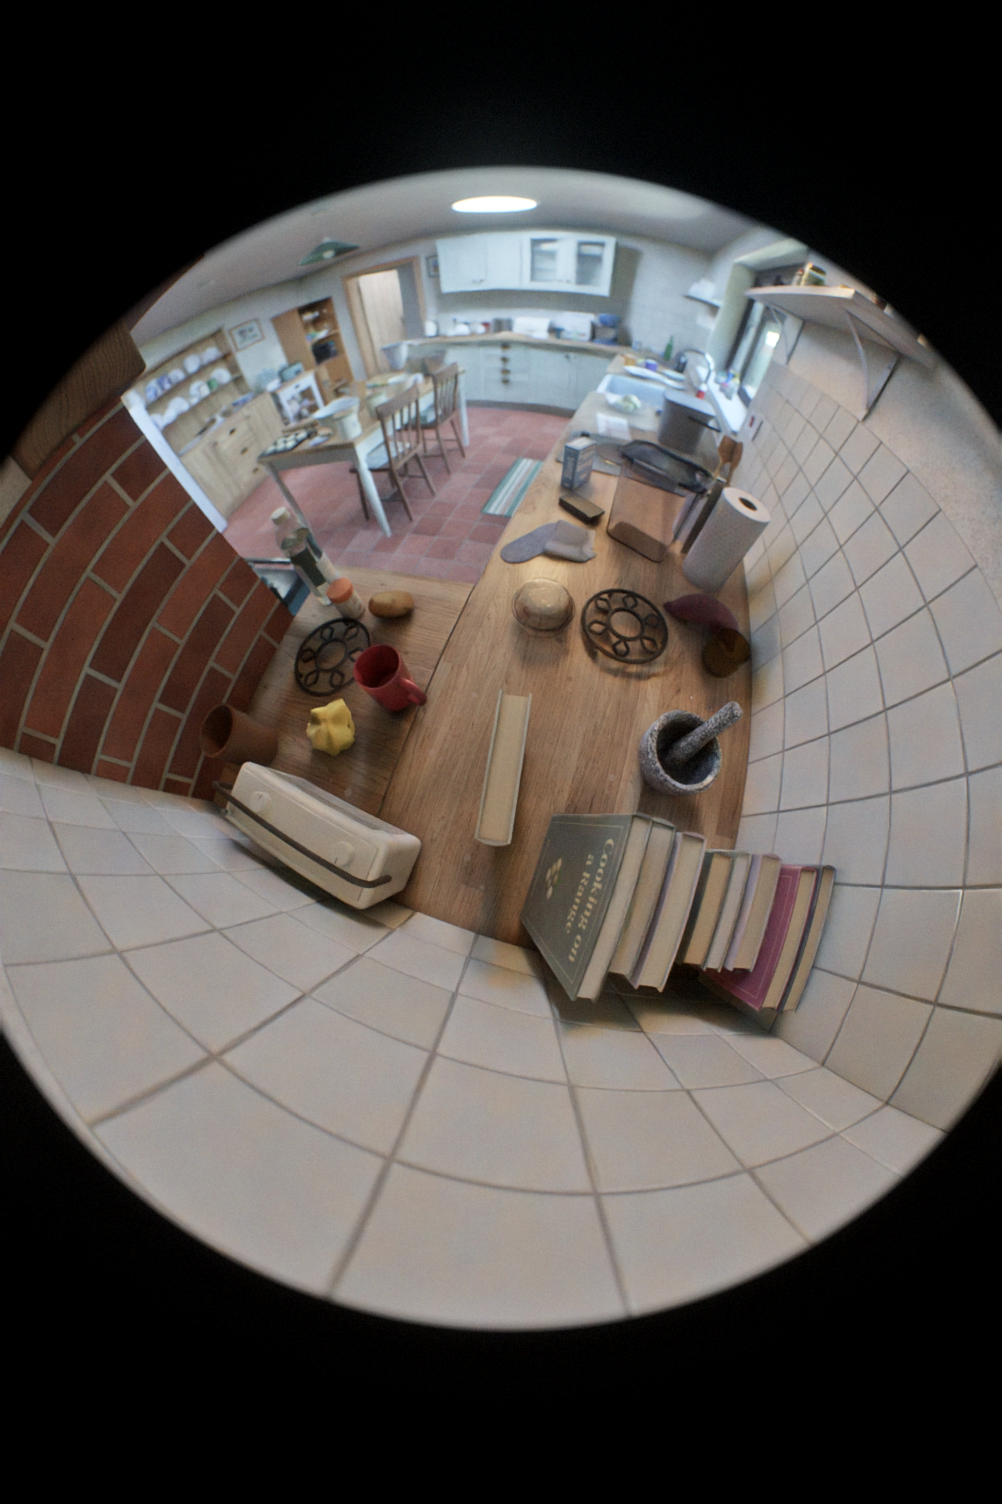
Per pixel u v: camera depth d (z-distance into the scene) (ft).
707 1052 0.678
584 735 1.796
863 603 0.881
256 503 6.980
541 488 2.365
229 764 1.764
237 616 1.541
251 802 1.148
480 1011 0.802
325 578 1.805
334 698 1.866
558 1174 0.245
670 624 1.987
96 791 0.705
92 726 0.752
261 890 0.985
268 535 6.399
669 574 2.106
